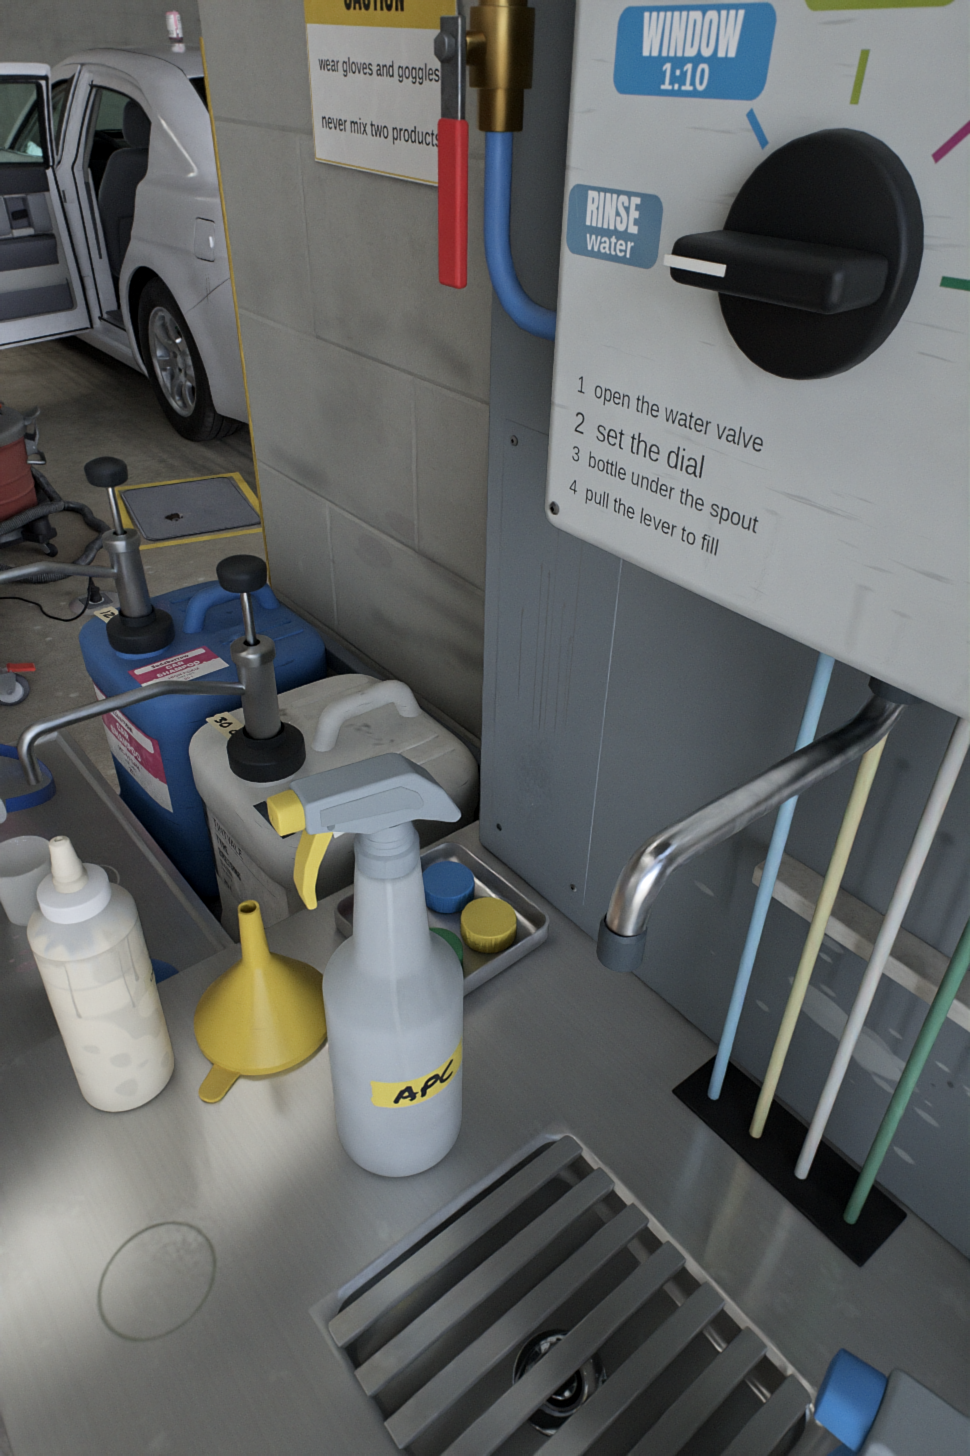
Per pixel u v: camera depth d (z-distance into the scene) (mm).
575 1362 548
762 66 322
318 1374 541
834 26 302
